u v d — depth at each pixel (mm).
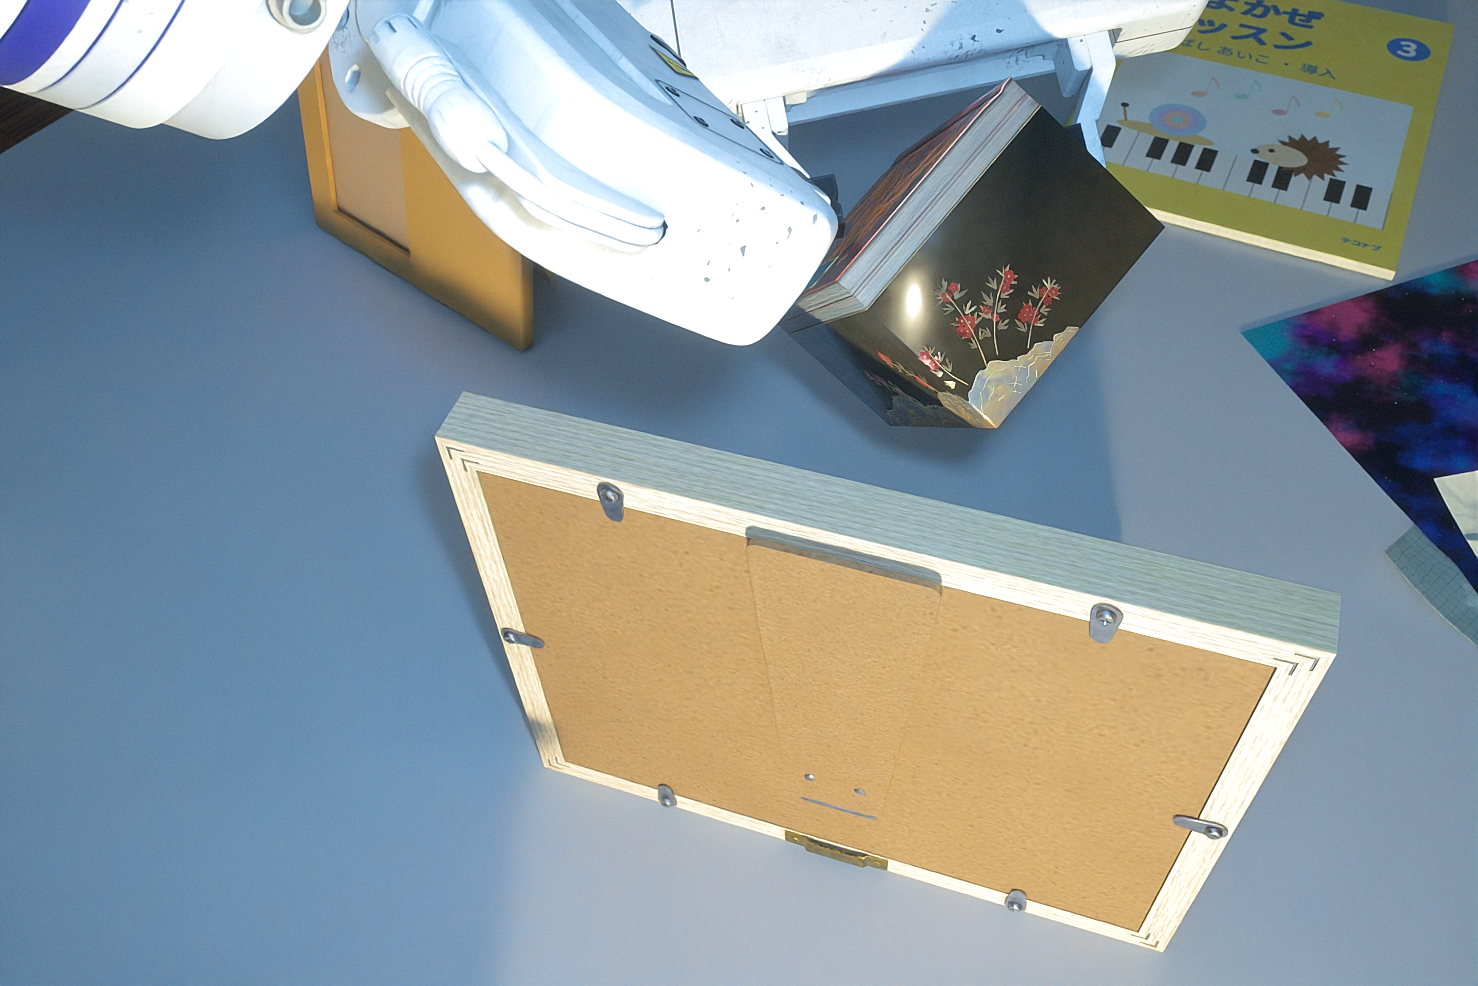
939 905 547
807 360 759
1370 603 634
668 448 415
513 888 560
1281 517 671
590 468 411
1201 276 792
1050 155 393
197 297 820
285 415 749
